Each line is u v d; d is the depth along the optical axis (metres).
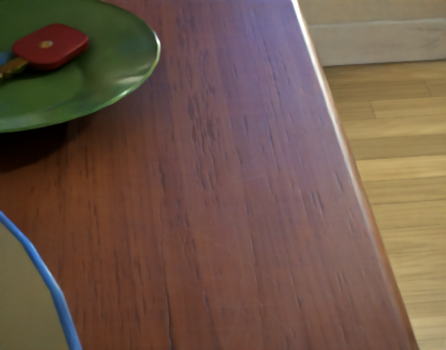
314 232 0.411
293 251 0.402
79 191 0.436
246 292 0.384
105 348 0.363
